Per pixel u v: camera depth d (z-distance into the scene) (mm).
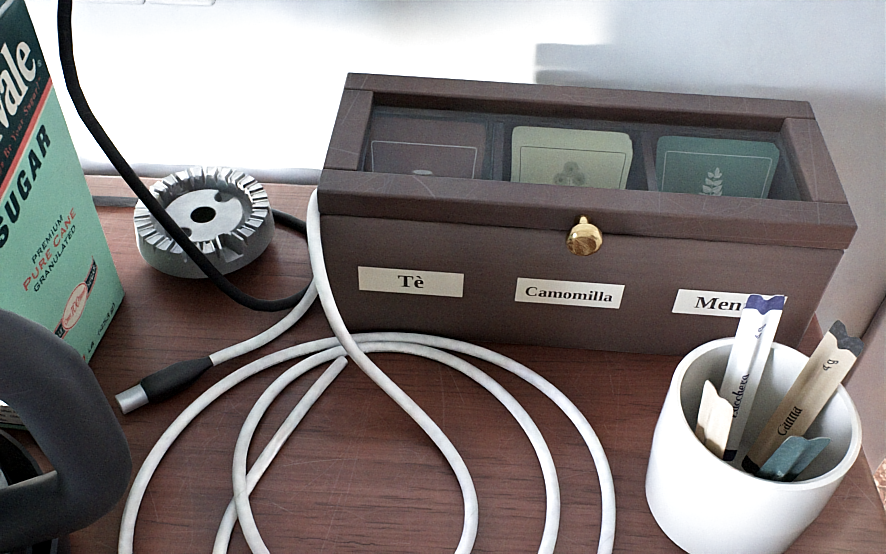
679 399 345
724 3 462
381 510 384
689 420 398
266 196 481
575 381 436
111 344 444
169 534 373
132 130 535
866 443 717
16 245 354
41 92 364
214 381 430
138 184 403
